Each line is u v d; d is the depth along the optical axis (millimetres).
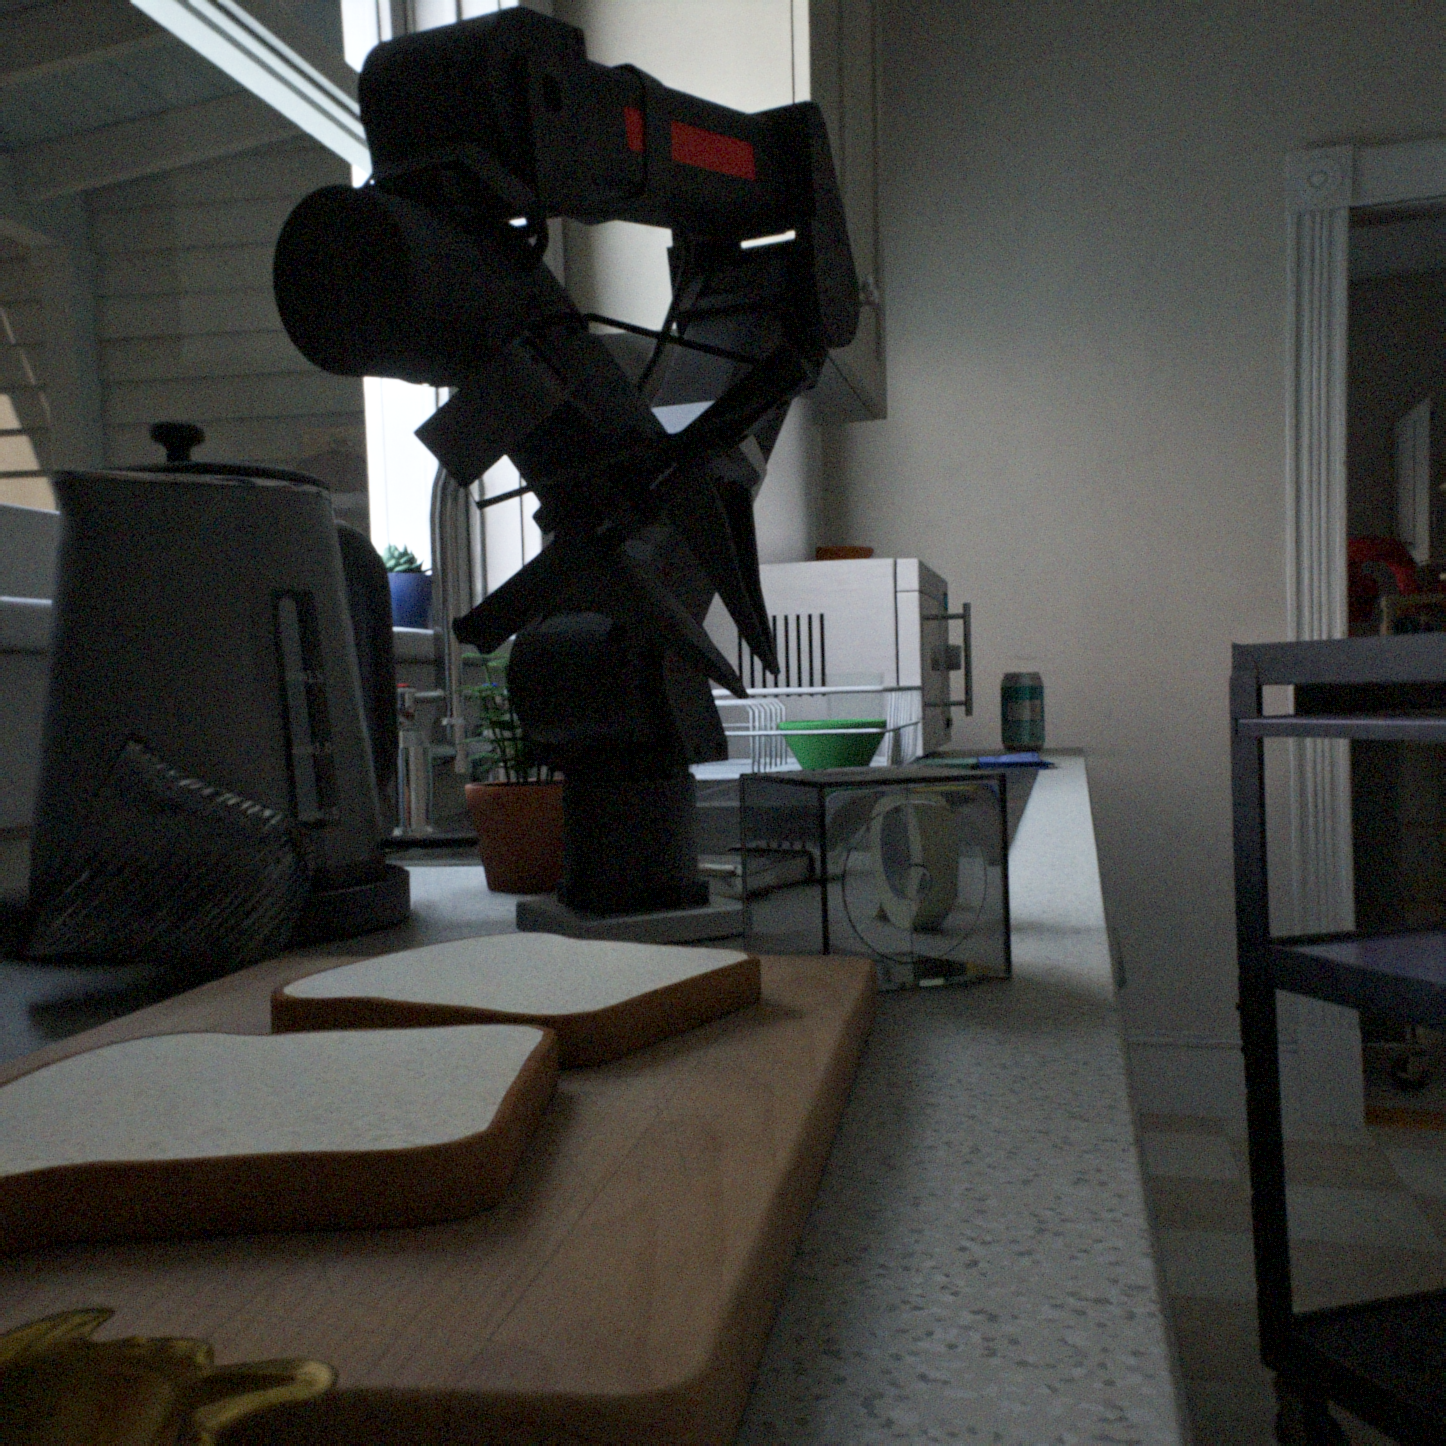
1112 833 3574
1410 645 1689
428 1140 272
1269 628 3486
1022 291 3584
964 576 3632
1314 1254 2719
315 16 3390
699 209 708
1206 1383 2242
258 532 691
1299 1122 3488
